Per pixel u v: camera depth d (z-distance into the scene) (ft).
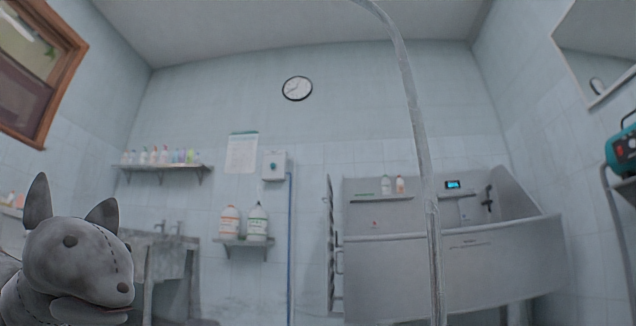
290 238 6.055
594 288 2.630
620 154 2.012
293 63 8.423
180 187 7.021
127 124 8.110
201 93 8.468
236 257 5.997
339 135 7.075
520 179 5.546
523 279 3.042
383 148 6.716
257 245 5.530
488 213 5.456
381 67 7.888
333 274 4.599
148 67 9.218
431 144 6.570
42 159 4.595
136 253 4.358
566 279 2.829
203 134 7.717
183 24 7.515
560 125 4.006
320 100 7.640
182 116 8.166
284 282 5.615
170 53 8.759
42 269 0.315
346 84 7.768
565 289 3.396
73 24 5.341
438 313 1.019
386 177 6.015
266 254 5.932
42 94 4.711
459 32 7.722
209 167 6.863
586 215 3.193
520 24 4.897
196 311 5.472
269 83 8.190
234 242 5.616
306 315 5.222
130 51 8.085
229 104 8.062
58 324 0.379
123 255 0.488
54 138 5.017
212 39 8.300
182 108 8.319
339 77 7.917
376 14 1.814
